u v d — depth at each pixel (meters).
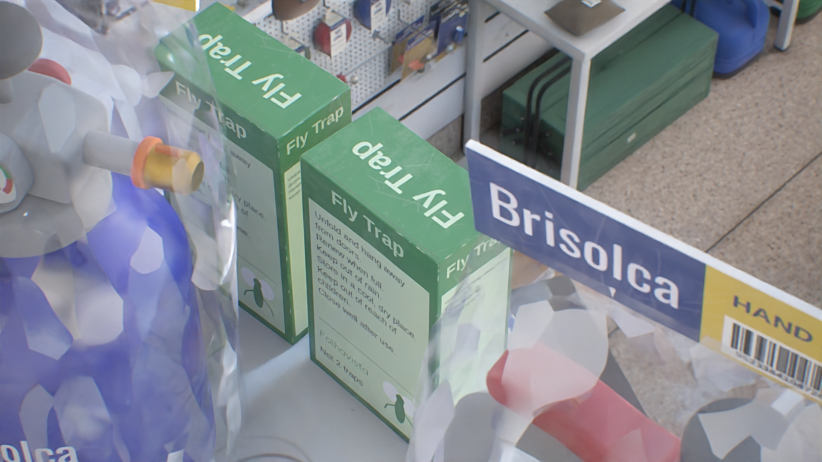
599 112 3.630
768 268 3.596
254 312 0.924
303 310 0.905
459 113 3.711
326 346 0.886
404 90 3.499
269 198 0.842
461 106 3.701
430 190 0.784
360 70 3.309
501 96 3.822
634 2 3.369
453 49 3.391
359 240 0.799
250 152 0.829
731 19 3.888
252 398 0.893
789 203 3.718
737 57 3.927
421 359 0.815
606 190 3.739
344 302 0.845
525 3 3.364
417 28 3.325
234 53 0.843
